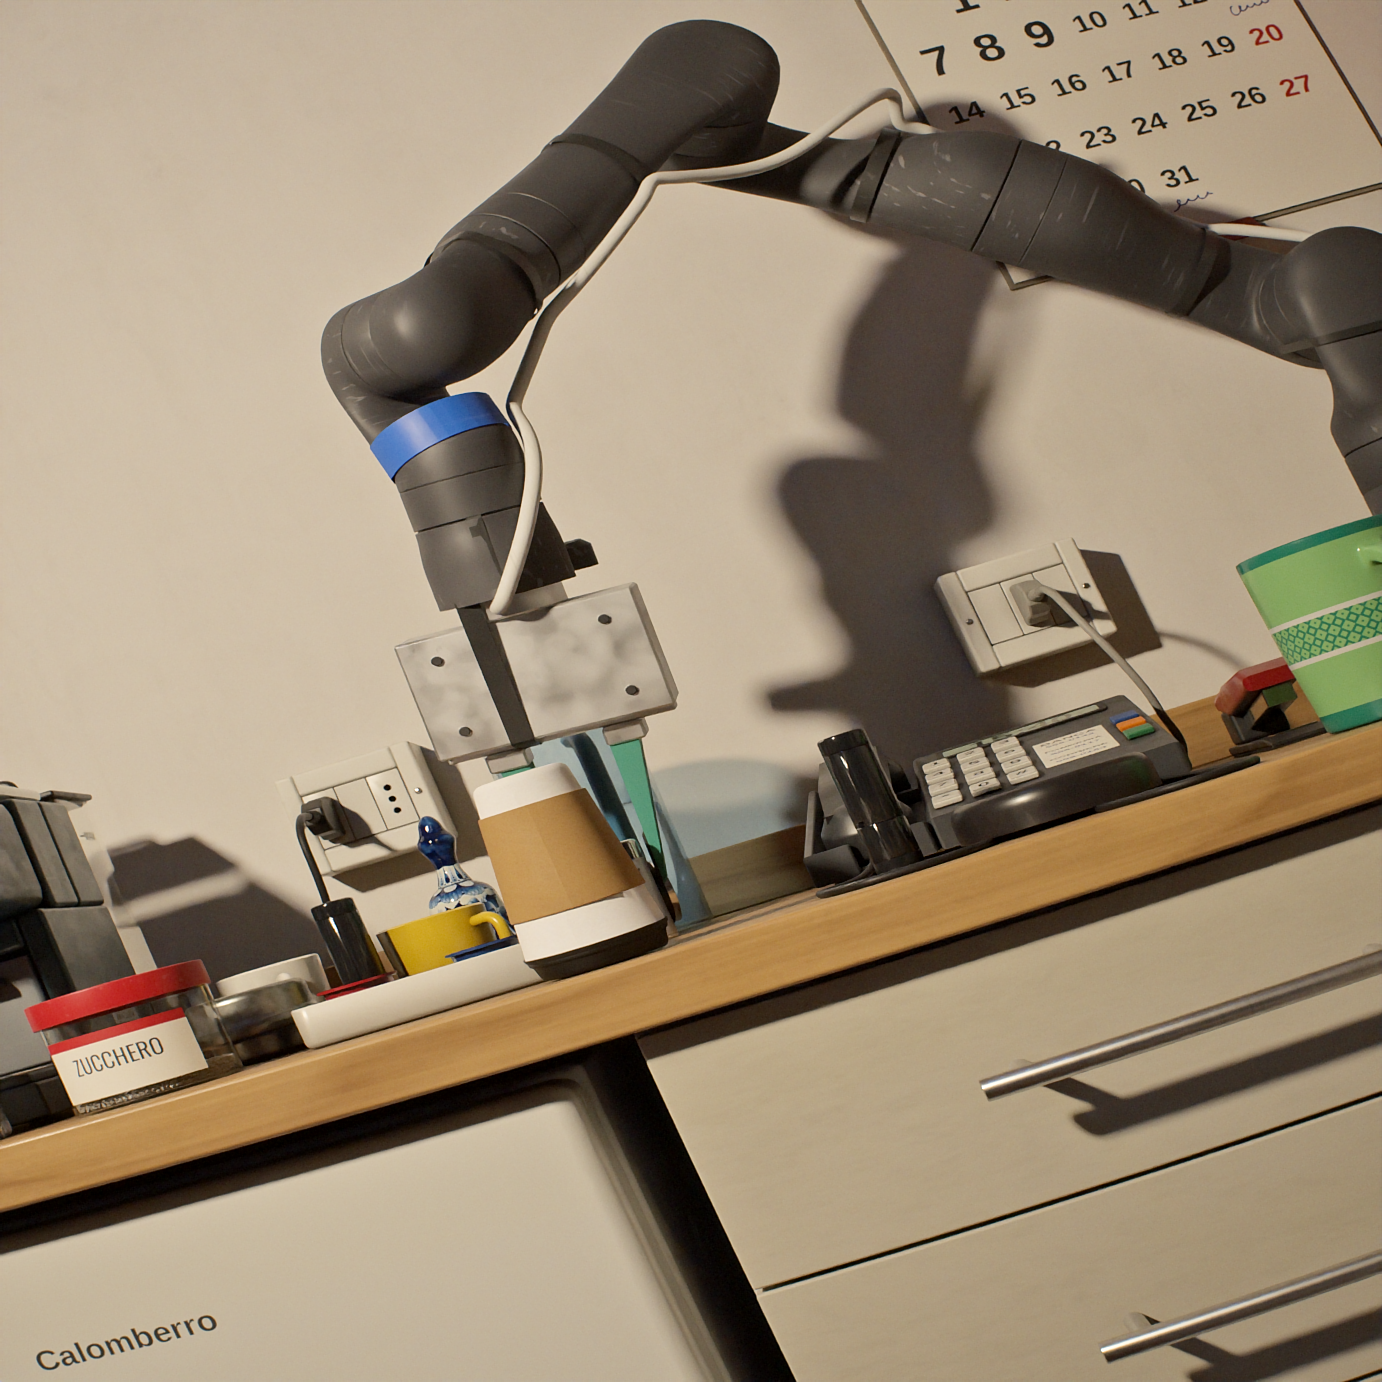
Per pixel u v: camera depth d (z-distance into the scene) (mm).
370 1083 873
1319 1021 882
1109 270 1282
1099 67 1477
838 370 1465
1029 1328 872
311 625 1458
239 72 1505
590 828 924
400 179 1491
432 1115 926
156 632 1462
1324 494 1445
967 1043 886
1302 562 988
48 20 1516
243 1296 892
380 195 1490
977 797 1086
